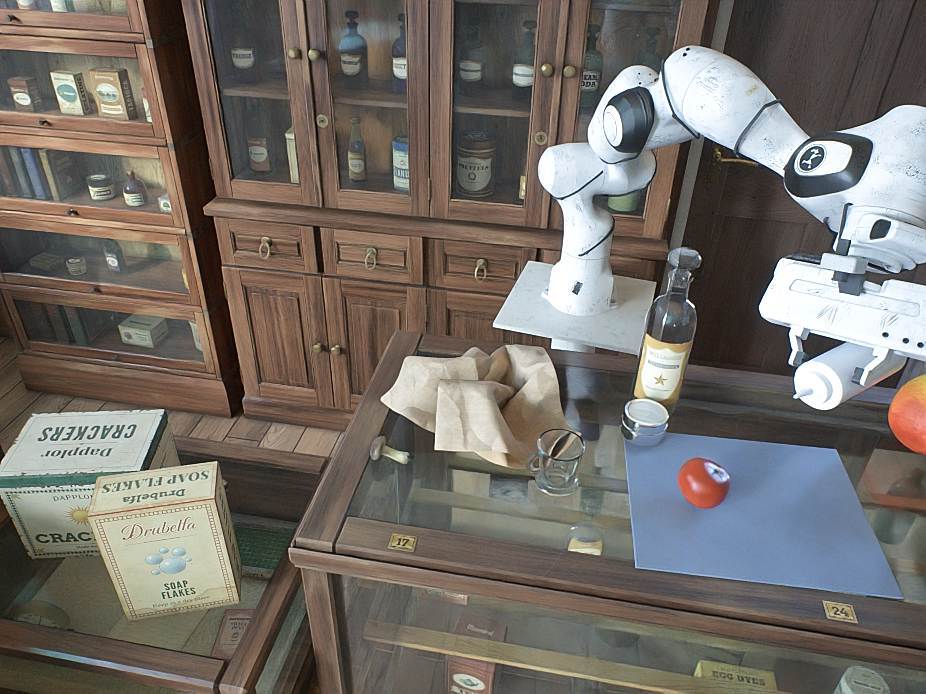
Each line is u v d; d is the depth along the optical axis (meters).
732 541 0.866
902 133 0.801
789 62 2.071
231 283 2.350
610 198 2.137
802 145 0.886
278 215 2.169
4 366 2.932
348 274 2.250
